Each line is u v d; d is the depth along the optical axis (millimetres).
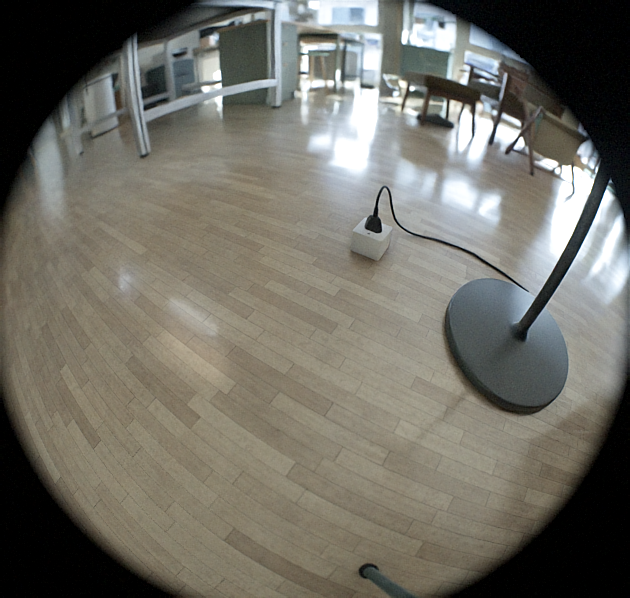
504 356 376
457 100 1302
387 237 535
